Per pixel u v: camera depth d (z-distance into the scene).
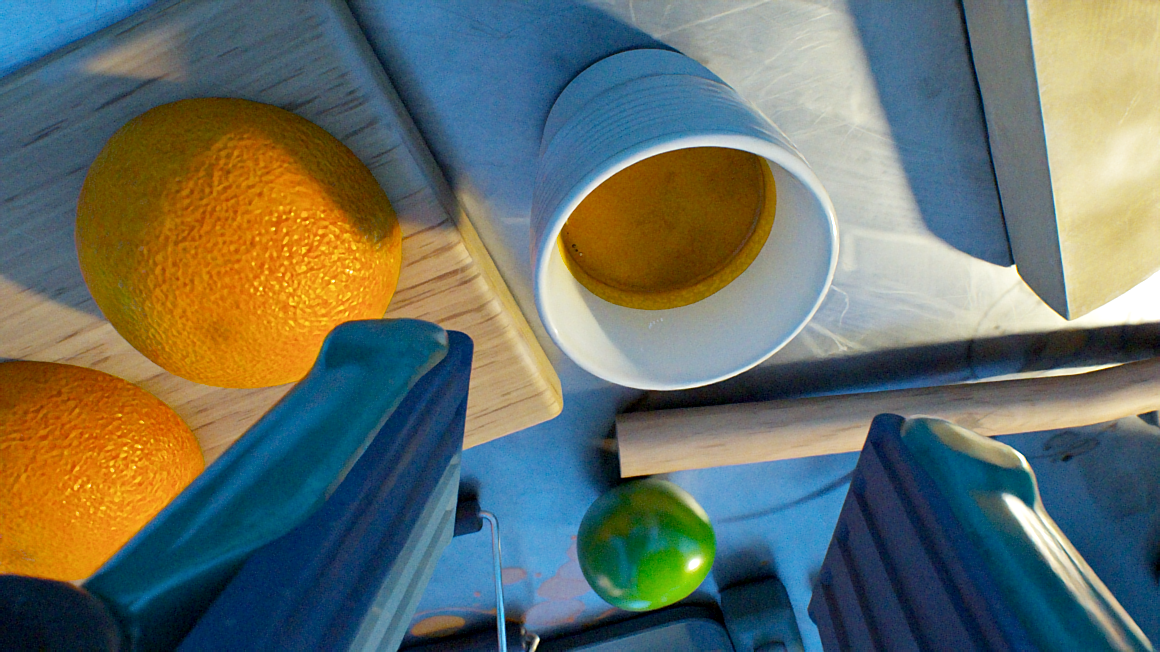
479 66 0.192
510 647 0.342
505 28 0.187
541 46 0.190
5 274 0.194
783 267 0.178
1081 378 0.264
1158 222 0.208
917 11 0.194
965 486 0.062
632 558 0.259
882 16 0.194
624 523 0.263
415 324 0.073
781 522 0.323
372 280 0.184
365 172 0.184
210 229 0.159
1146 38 0.172
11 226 0.186
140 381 0.220
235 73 0.169
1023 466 0.067
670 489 0.274
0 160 0.176
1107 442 0.311
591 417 0.273
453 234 0.201
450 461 0.074
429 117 0.199
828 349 0.264
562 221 0.149
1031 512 0.061
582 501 0.301
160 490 0.222
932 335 0.265
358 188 0.179
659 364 0.182
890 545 0.066
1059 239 0.206
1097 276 0.217
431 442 0.065
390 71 0.190
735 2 0.188
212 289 0.162
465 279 0.209
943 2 0.193
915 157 0.220
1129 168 0.194
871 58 0.200
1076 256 0.211
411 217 0.196
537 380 0.236
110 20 0.177
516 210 0.218
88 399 0.210
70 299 0.201
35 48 0.179
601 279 0.194
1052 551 0.056
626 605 0.267
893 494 0.065
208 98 0.171
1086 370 0.283
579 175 0.147
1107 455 0.317
